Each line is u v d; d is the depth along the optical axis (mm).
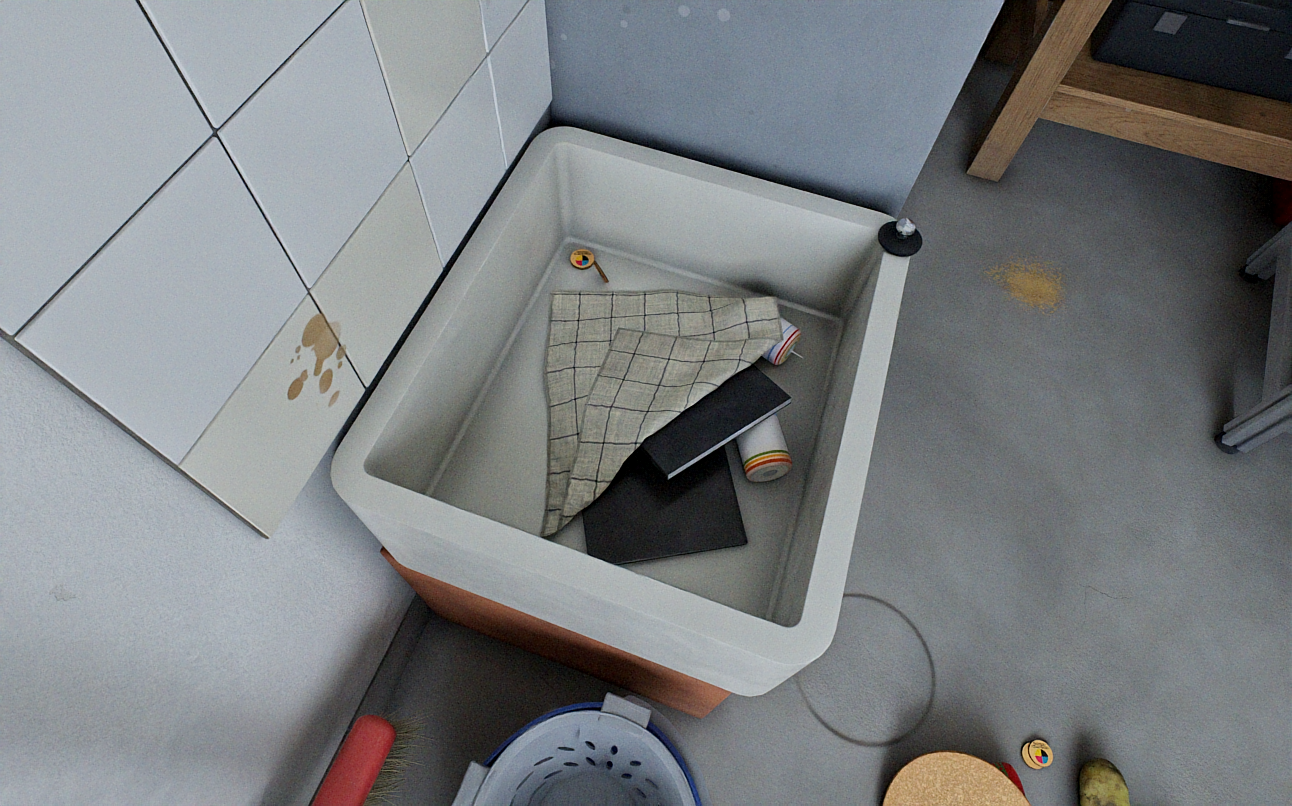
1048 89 1380
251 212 454
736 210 847
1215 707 1040
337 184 529
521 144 833
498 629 957
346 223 554
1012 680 1048
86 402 390
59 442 382
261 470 548
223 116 410
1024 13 1629
